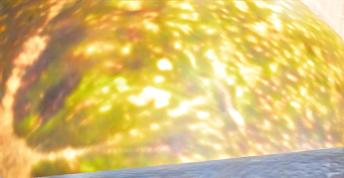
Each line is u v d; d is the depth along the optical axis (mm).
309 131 122
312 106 123
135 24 126
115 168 116
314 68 126
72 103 121
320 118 123
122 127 117
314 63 127
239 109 118
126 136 116
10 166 125
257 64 123
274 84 122
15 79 130
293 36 128
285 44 127
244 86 120
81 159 118
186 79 119
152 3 129
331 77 127
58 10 134
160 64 121
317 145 122
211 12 127
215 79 120
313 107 123
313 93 124
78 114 120
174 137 116
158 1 129
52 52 129
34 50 131
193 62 121
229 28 125
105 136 117
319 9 470
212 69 120
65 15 132
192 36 123
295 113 121
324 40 133
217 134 116
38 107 126
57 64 127
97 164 117
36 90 127
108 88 120
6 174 125
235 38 124
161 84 119
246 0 131
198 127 116
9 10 141
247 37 125
